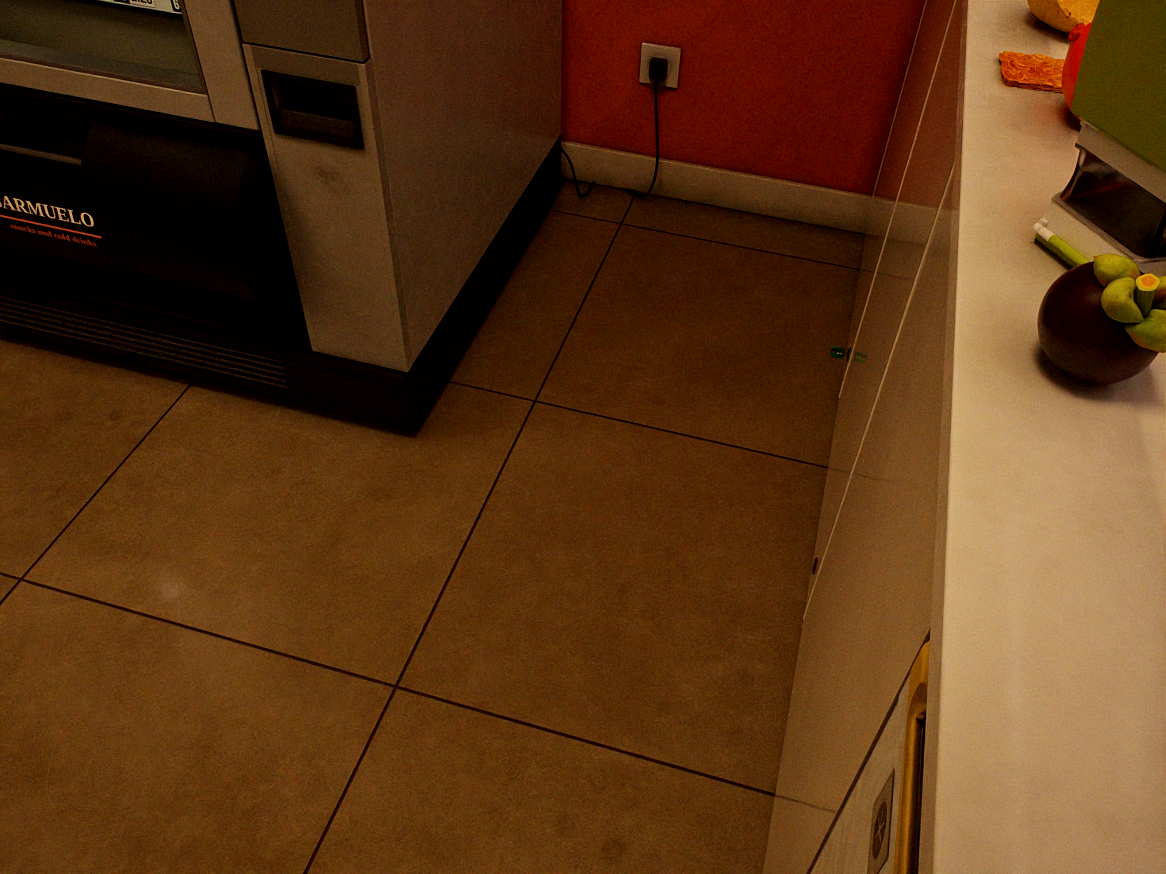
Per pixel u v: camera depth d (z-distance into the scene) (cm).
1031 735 34.6
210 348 164.0
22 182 139.6
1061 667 36.6
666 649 138.6
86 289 166.9
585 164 222.1
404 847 117.8
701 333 188.5
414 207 142.9
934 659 38.0
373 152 127.2
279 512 153.4
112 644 135.8
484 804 121.9
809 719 95.8
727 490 160.3
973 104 68.6
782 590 146.6
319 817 119.9
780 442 168.5
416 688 132.8
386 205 133.4
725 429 170.2
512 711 130.9
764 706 132.9
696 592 145.7
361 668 134.6
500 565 147.8
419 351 157.7
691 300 195.7
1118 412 46.7
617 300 194.8
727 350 185.3
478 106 158.9
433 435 166.5
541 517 154.7
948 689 35.8
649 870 117.0
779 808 105.1
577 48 205.0
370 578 145.2
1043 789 33.2
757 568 149.3
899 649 56.8
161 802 120.5
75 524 150.2
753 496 159.6
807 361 183.9
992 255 55.6
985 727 34.8
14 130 141.5
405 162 136.3
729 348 185.7
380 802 121.5
